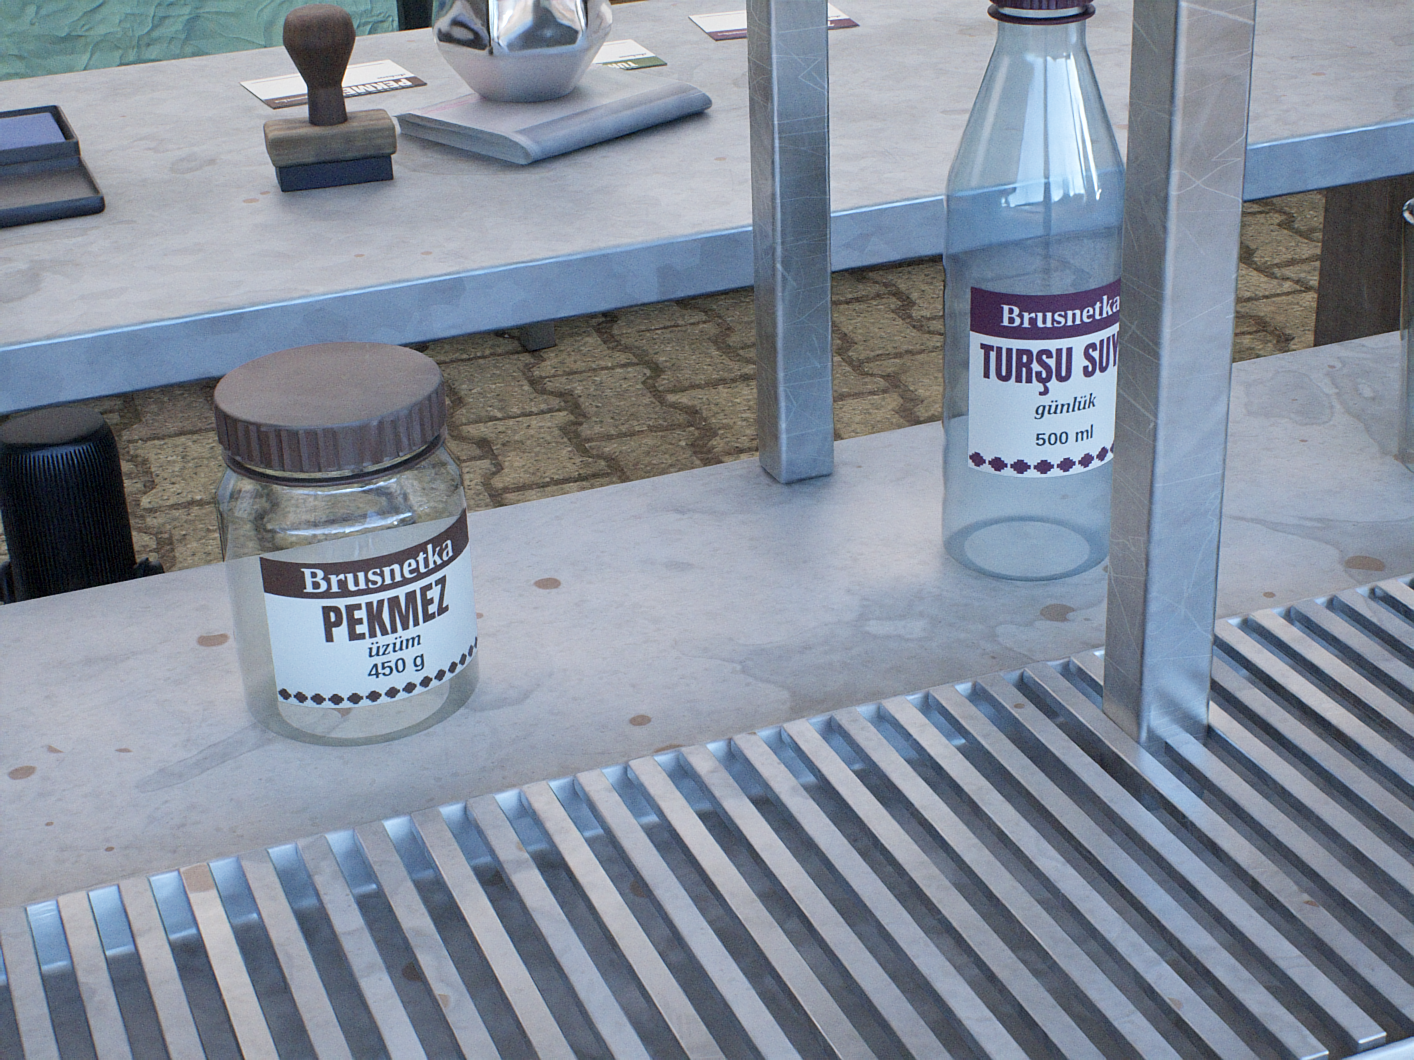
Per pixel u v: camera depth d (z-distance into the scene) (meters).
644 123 1.124
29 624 0.856
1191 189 0.625
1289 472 0.938
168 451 2.973
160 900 0.661
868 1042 0.615
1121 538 0.685
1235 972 0.596
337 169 1.064
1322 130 1.093
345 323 0.945
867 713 0.730
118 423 3.069
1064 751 0.696
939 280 3.454
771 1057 0.572
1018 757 0.694
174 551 2.711
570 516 0.924
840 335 3.268
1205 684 0.698
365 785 0.746
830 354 0.926
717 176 1.060
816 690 0.791
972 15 1.324
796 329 0.915
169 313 0.920
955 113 1.141
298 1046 0.622
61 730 0.785
